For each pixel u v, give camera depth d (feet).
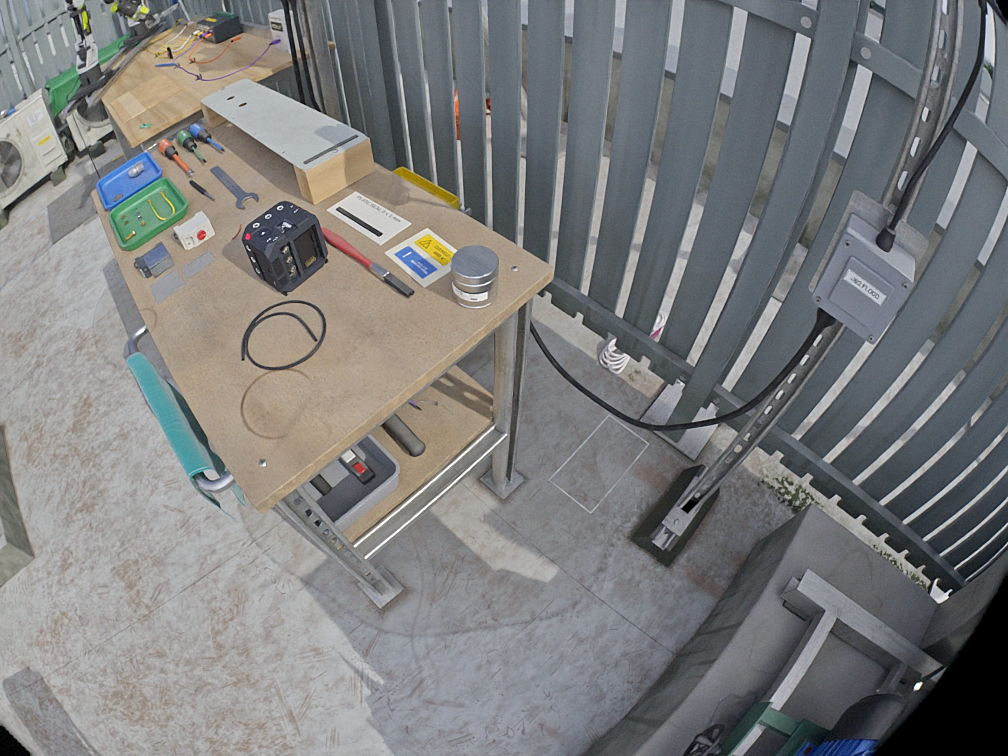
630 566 3.559
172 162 3.358
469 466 3.215
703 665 2.284
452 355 2.079
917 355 4.458
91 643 2.926
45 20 7.426
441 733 2.717
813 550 2.510
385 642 3.274
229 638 3.224
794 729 1.404
